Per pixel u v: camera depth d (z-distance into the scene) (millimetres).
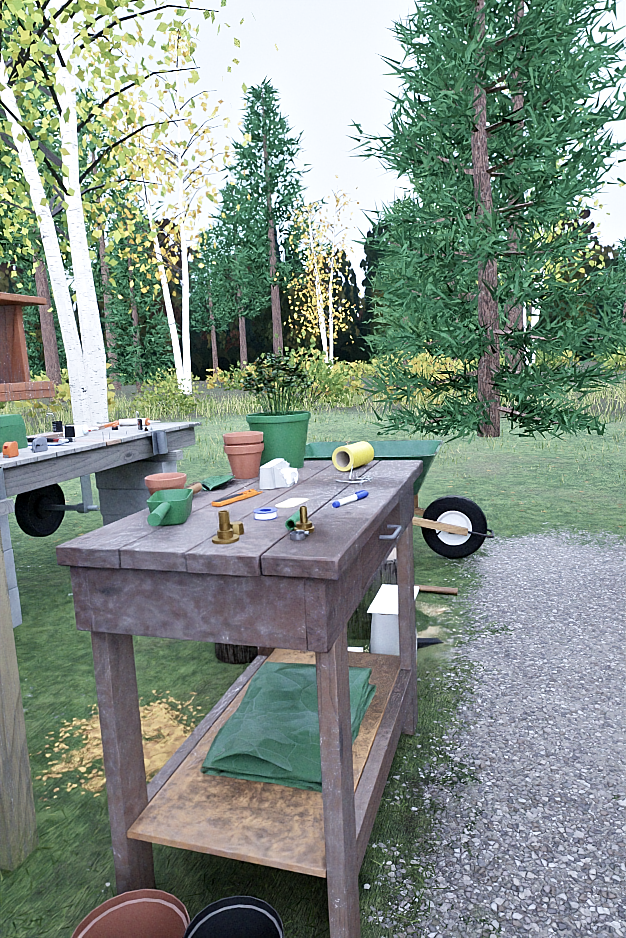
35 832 1640
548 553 3796
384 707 1795
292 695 1773
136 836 1363
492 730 2043
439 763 1891
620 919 1357
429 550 3960
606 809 1675
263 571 1101
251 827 1358
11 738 1560
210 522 1352
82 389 7566
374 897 1437
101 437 3906
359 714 1726
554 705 2170
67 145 7074
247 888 1479
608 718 2081
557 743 1961
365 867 1521
